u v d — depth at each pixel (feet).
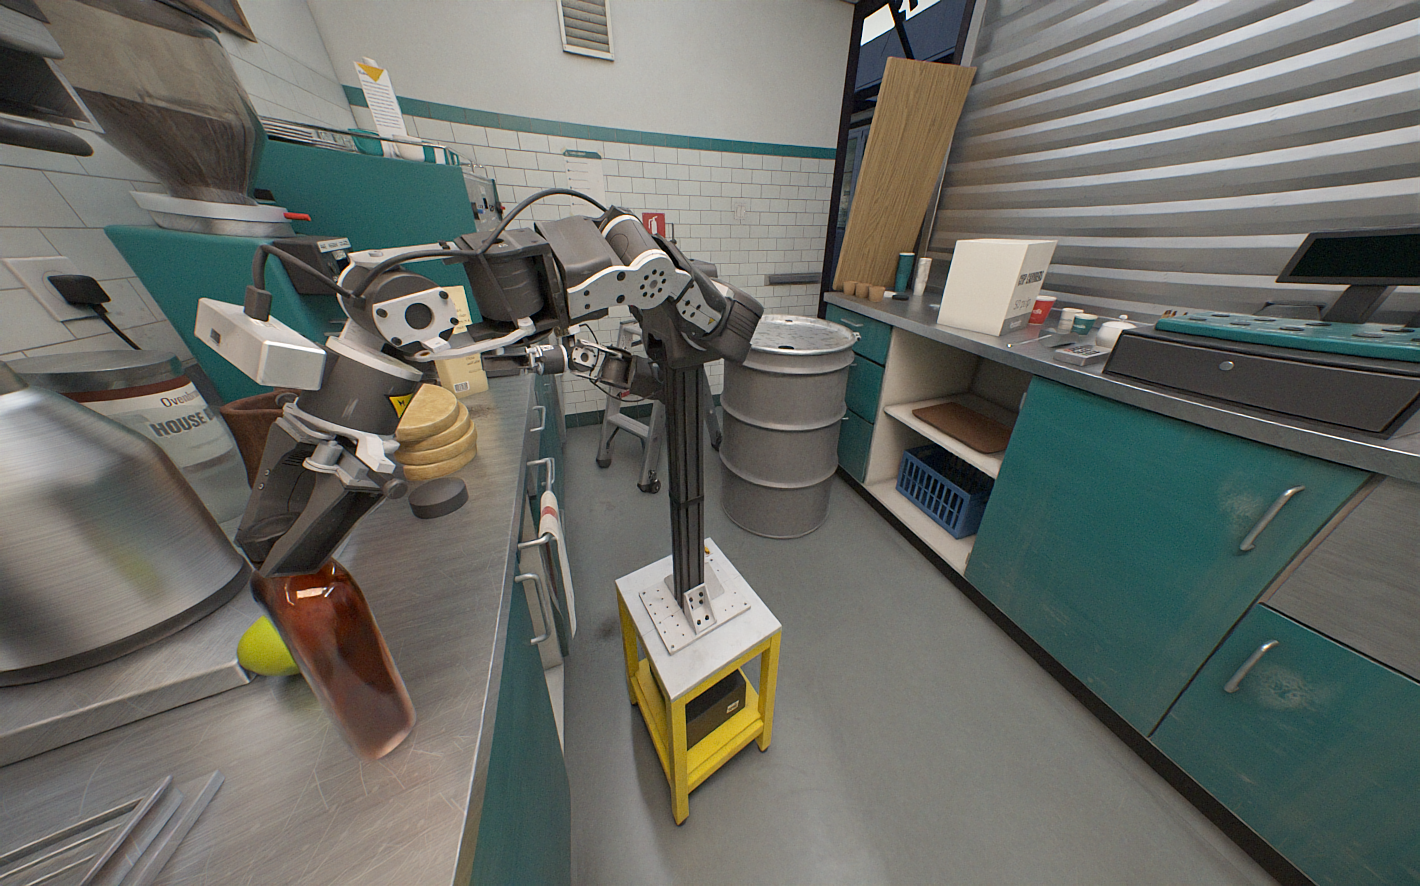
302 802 1.216
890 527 6.973
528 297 1.222
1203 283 4.619
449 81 6.849
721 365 10.595
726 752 3.631
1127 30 5.107
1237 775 3.577
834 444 6.413
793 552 6.397
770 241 9.795
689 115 8.203
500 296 1.149
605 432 8.051
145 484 1.449
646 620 3.386
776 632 3.368
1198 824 3.907
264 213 2.617
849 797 3.796
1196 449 3.408
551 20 7.008
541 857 2.209
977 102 6.625
